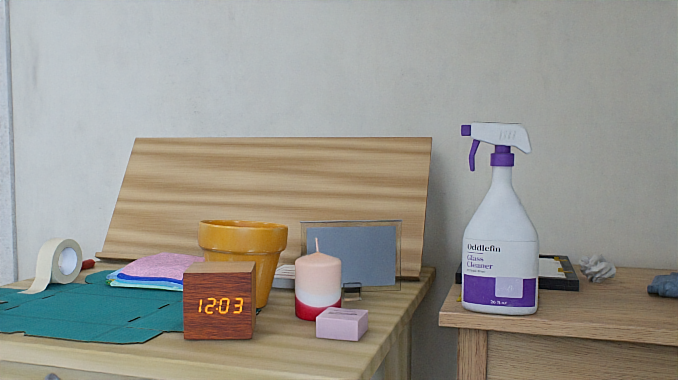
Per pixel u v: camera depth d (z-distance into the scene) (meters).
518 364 0.893
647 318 0.853
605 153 1.248
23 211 1.668
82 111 1.593
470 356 0.902
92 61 1.575
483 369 0.898
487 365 0.906
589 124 1.252
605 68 1.237
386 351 0.834
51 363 0.785
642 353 0.845
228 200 1.361
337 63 1.393
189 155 1.439
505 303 0.862
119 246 1.383
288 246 1.278
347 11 1.378
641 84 1.220
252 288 0.823
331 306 0.904
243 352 0.763
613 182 1.247
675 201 1.217
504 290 0.861
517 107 1.290
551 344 0.878
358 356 0.750
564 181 1.273
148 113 1.539
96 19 1.563
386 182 1.282
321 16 1.396
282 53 1.428
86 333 0.829
